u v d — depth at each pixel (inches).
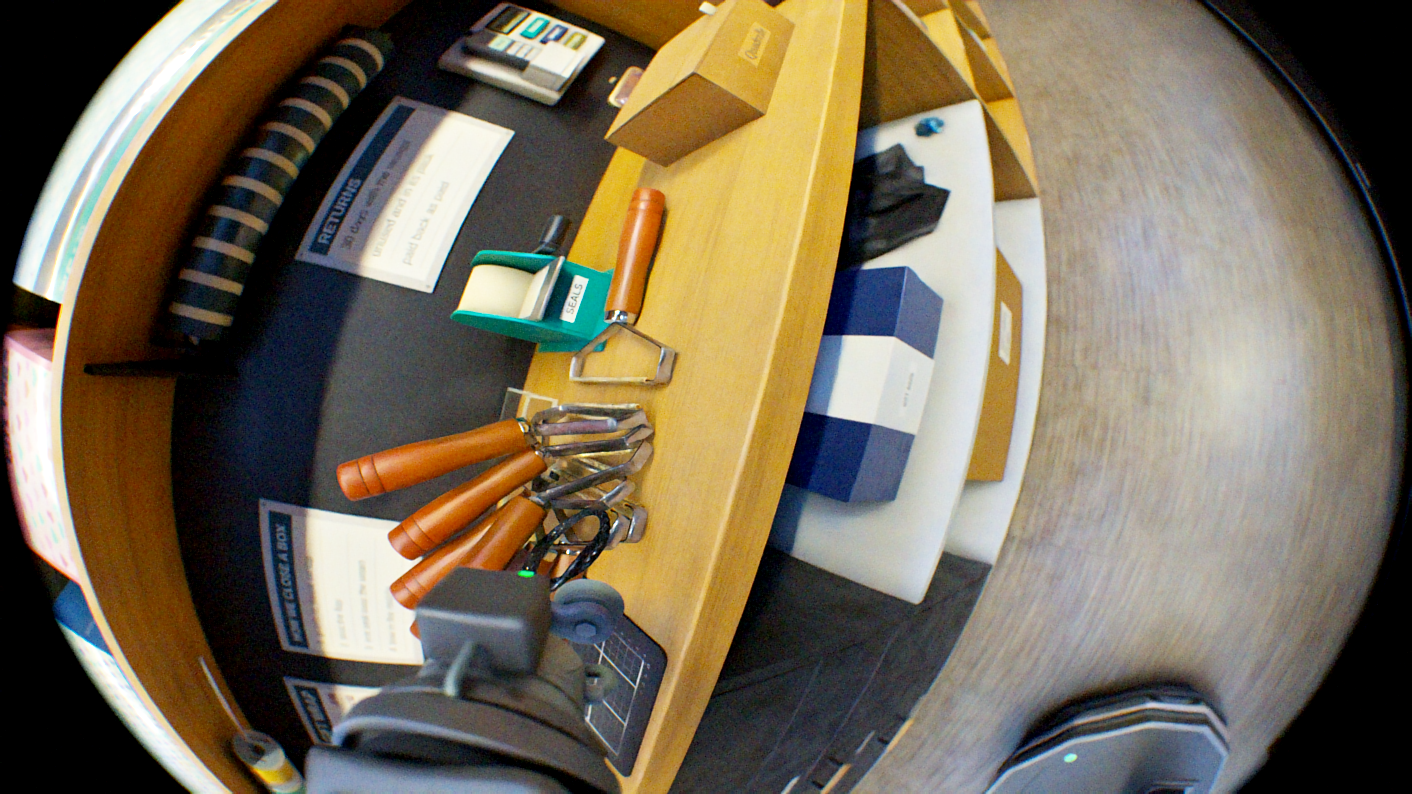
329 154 13.41
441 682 2.57
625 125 13.23
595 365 15.36
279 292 13.53
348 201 14.75
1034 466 31.13
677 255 12.97
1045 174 33.42
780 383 9.10
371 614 16.54
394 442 18.10
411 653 17.70
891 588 19.95
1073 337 30.54
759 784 13.28
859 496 19.10
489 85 17.66
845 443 19.63
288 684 11.68
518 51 15.87
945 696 28.42
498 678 3.13
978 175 21.20
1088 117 28.15
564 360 18.10
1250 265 15.66
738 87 10.75
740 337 9.69
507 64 16.45
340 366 16.11
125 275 4.20
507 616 3.39
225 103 5.04
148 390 7.34
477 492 10.52
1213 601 13.75
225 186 7.82
